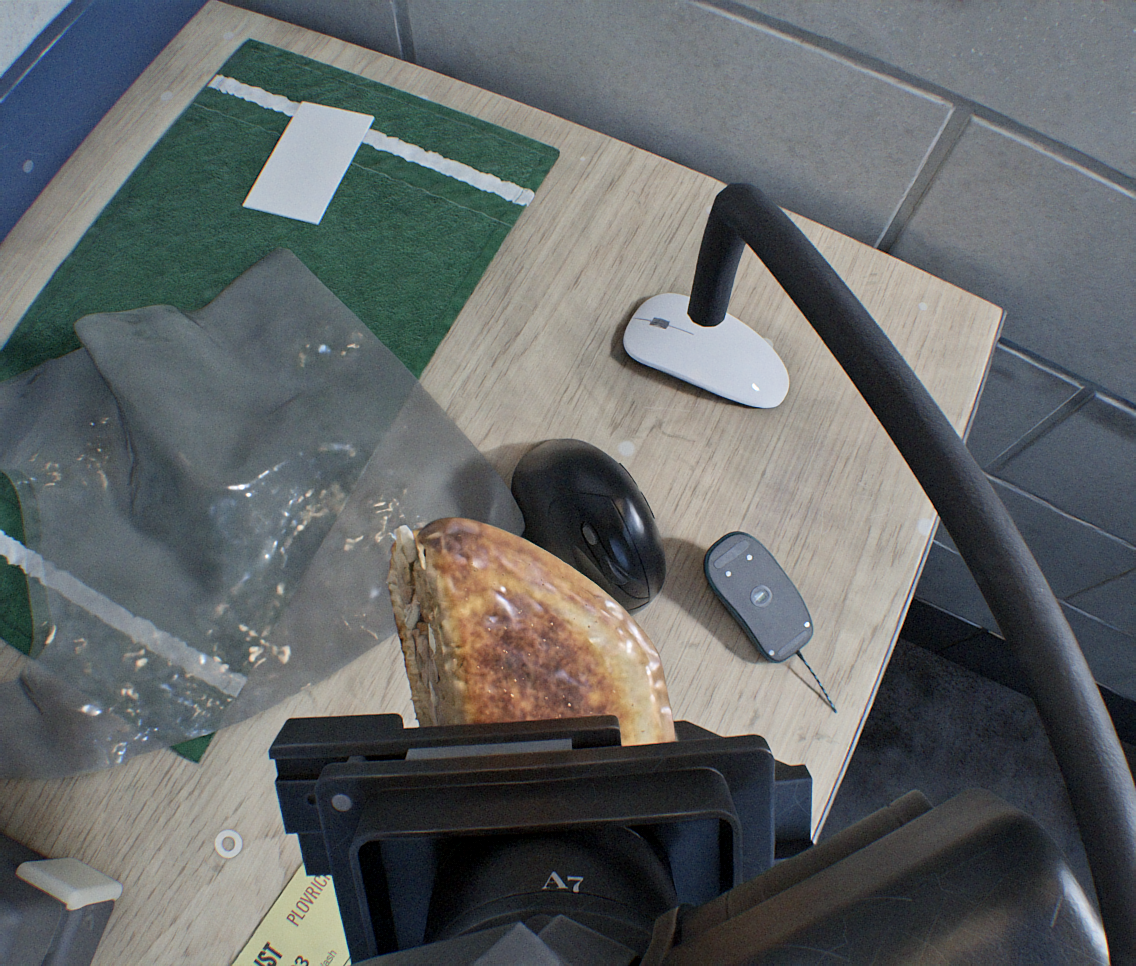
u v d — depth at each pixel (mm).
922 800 130
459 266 606
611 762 202
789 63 542
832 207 644
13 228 611
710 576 514
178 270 599
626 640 252
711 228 105
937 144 549
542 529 520
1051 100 472
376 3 654
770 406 578
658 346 576
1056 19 425
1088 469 776
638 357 578
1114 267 557
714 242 106
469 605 242
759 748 203
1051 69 454
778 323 606
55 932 409
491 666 244
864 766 1360
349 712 512
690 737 264
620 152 648
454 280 603
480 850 187
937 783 1354
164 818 486
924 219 610
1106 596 969
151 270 599
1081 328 625
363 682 518
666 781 199
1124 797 65
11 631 513
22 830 478
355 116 644
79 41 584
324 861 234
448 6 627
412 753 216
